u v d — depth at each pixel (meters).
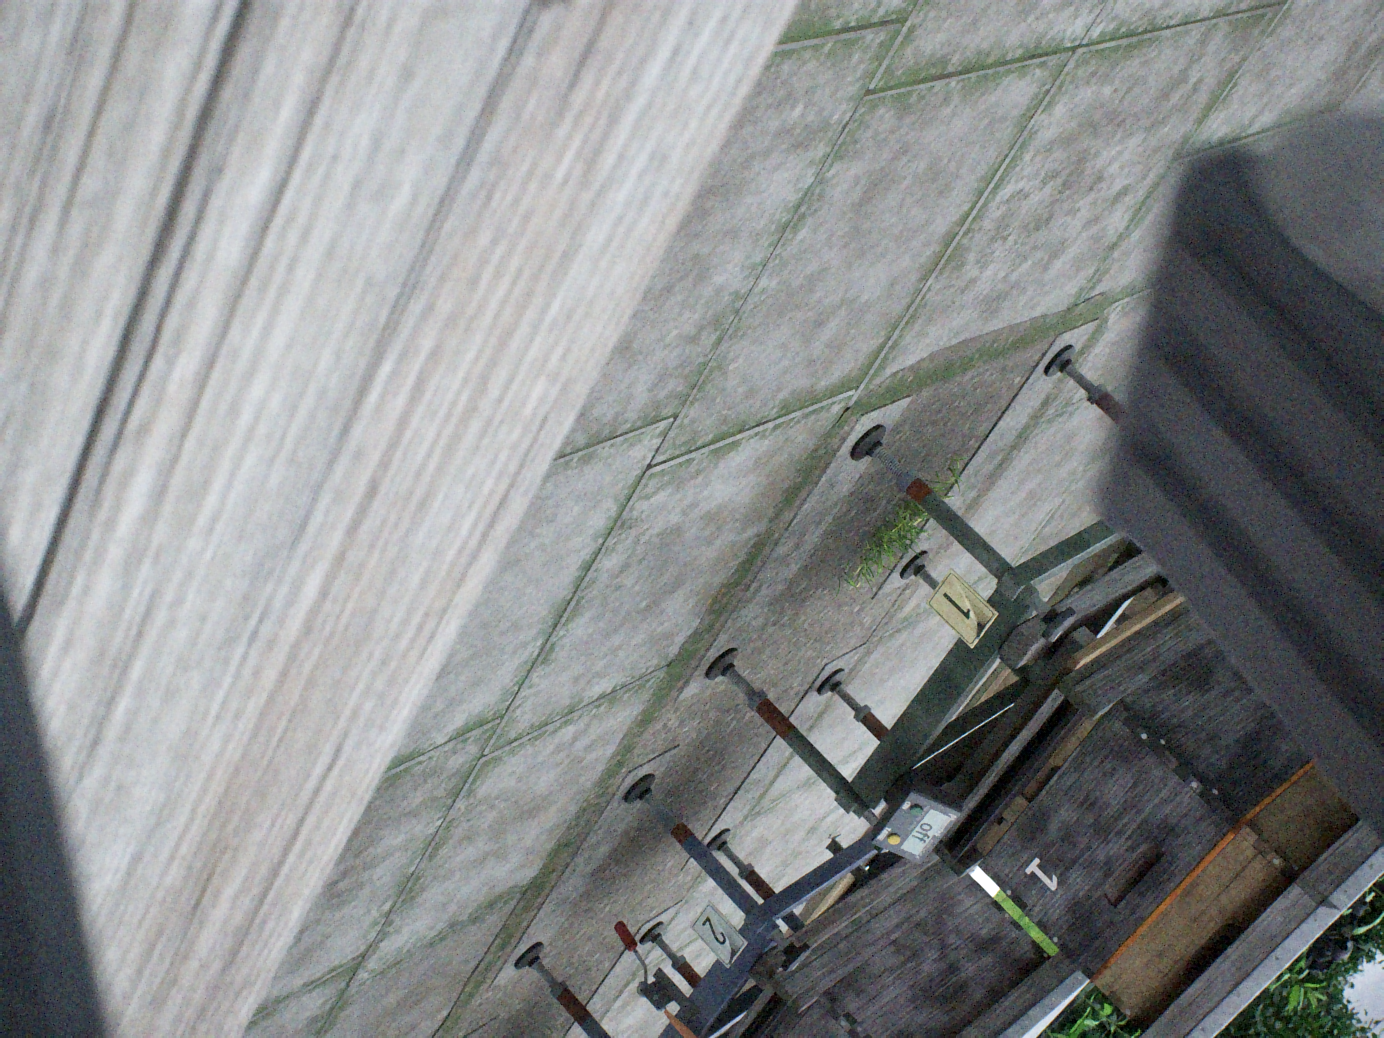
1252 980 3.159
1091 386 3.711
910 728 3.410
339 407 0.384
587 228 0.401
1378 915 49.092
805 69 2.271
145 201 0.302
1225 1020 3.207
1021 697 3.362
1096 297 3.651
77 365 0.319
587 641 3.097
